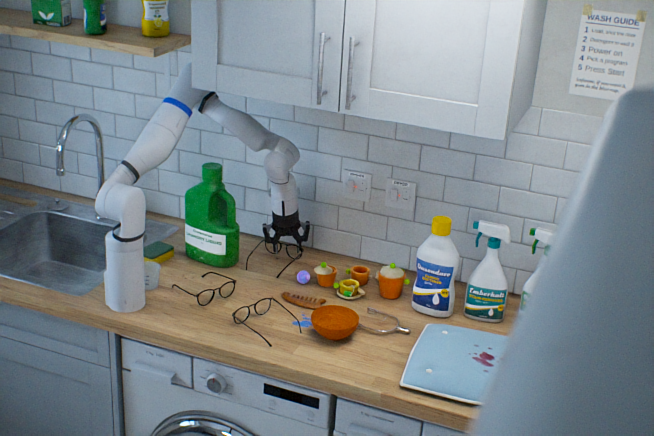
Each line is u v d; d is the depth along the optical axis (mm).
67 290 2353
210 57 2192
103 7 2483
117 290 2247
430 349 2120
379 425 2113
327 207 2601
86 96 2784
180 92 2328
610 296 115
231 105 2597
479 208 2424
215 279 2462
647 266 123
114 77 2717
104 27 2505
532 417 92
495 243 2245
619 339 104
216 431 2267
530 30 2010
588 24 2144
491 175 2374
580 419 90
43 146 2923
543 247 2394
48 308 2312
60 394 2487
